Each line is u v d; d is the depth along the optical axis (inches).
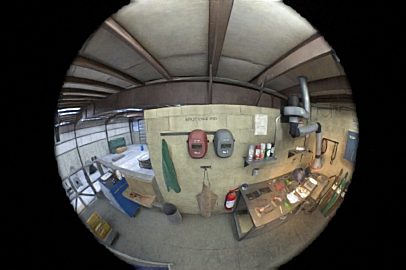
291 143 42.62
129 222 26.17
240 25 13.19
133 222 28.40
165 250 15.11
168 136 41.98
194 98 72.52
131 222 27.31
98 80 27.86
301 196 20.31
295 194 24.37
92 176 122.21
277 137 41.88
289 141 42.37
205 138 36.57
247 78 60.29
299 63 15.18
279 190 33.11
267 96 70.89
